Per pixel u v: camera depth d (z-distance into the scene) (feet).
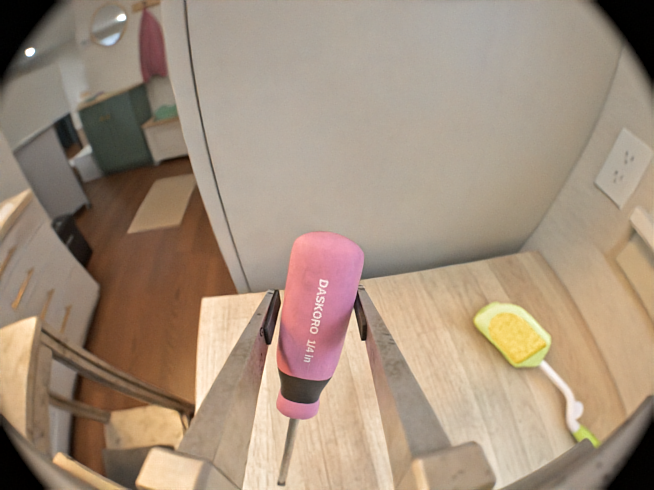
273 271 1.094
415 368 0.809
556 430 0.557
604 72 0.459
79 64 9.553
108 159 6.022
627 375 0.545
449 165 0.821
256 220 0.860
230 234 0.896
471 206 1.011
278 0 0.371
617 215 0.685
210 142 0.611
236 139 0.625
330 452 0.610
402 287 1.056
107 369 1.210
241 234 0.895
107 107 4.806
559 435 0.537
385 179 0.828
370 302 0.334
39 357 0.629
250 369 0.229
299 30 0.438
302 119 0.622
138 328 3.193
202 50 0.422
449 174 0.853
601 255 0.809
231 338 0.858
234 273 1.065
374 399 0.734
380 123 0.667
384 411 0.198
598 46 0.373
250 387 0.220
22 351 0.554
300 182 0.779
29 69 6.784
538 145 0.785
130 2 3.359
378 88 0.583
